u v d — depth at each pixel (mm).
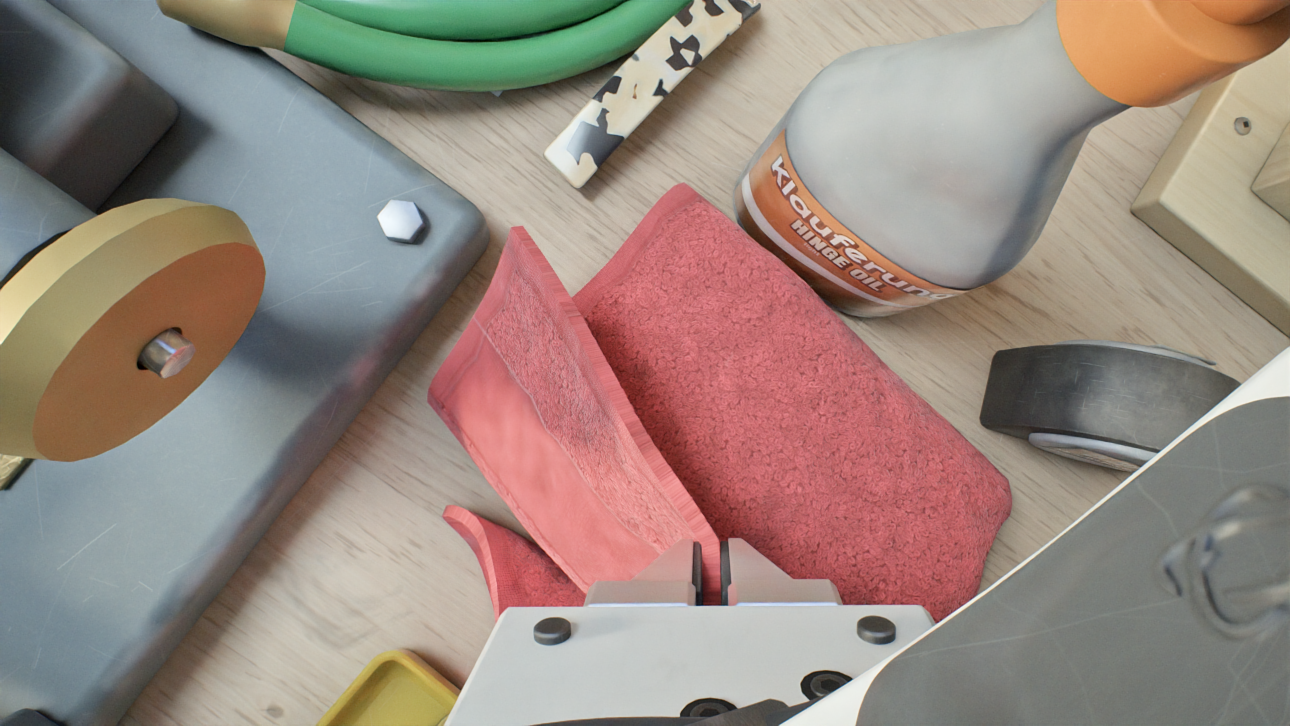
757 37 301
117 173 219
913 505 257
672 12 282
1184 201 304
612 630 122
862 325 297
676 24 273
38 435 146
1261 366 324
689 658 113
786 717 58
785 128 222
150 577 220
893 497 257
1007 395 282
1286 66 317
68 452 160
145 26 232
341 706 241
